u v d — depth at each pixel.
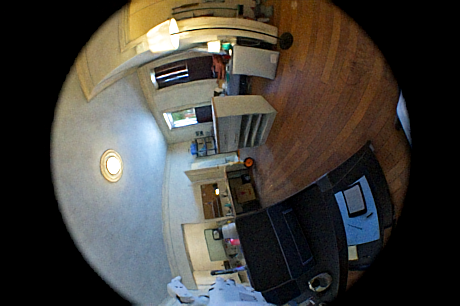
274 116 1.456
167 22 0.273
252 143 1.859
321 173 0.772
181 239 2.274
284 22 0.450
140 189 1.941
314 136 0.825
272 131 1.632
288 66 0.854
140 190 1.930
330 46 0.247
